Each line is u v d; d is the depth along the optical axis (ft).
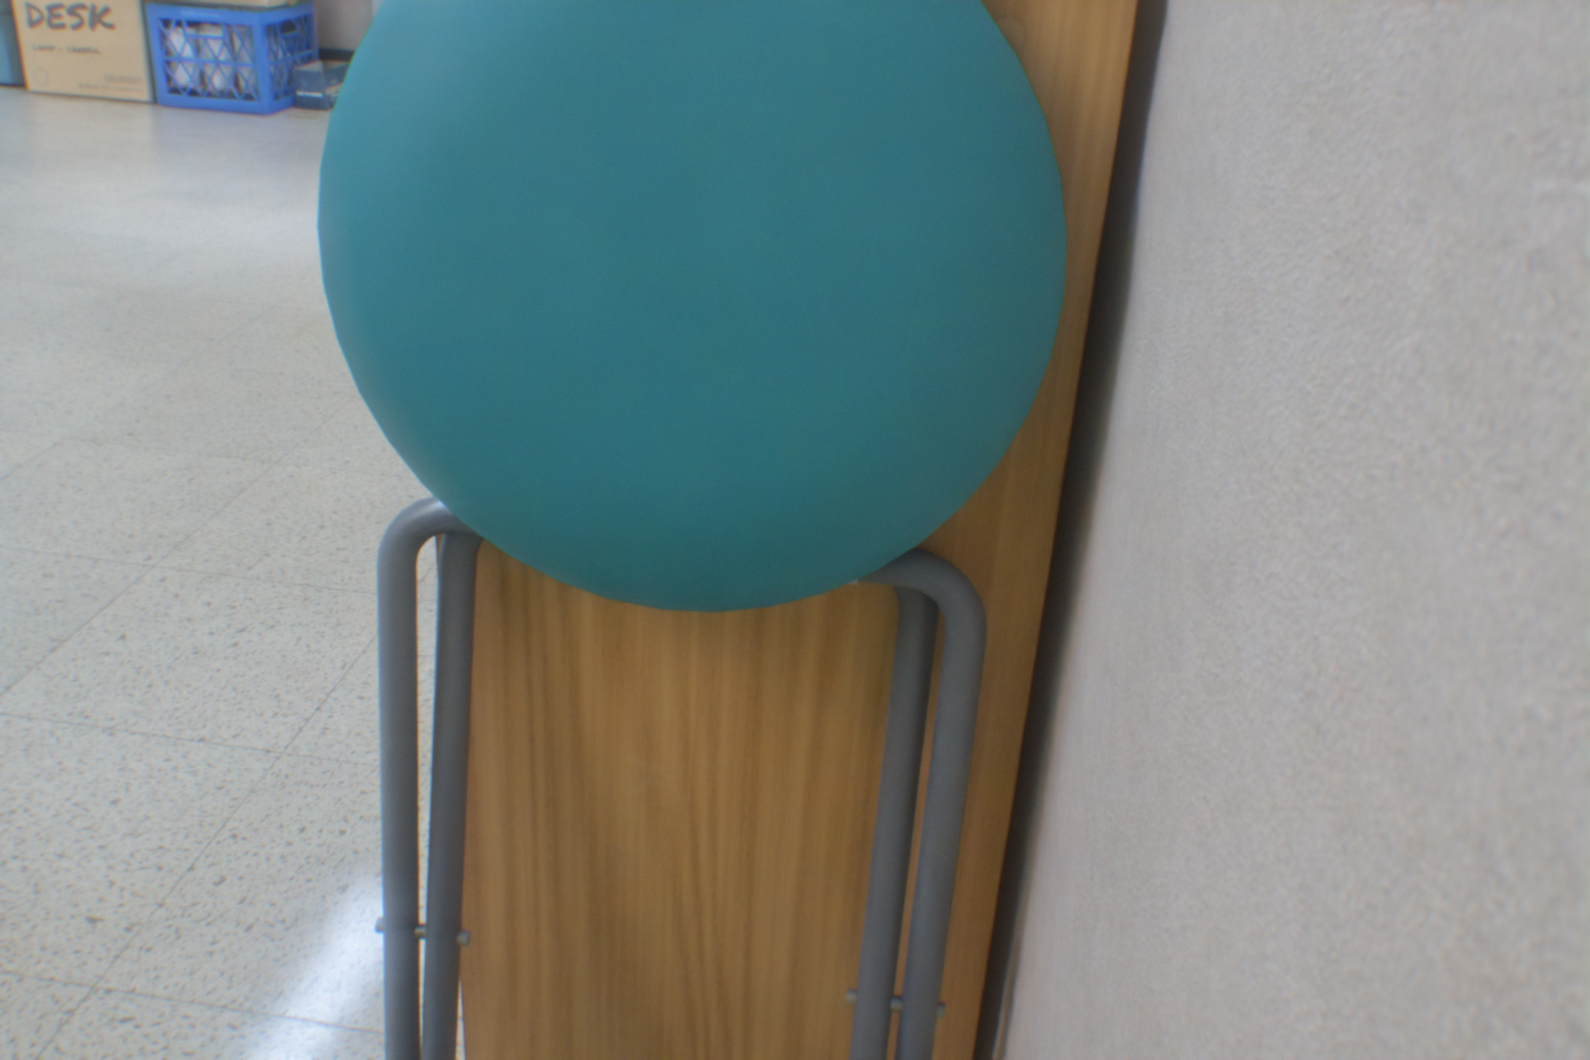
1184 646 1.206
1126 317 1.917
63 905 3.757
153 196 10.233
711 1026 2.737
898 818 2.272
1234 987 0.896
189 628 5.025
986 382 1.899
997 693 2.328
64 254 8.873
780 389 1.931
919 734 2.248
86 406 6.748
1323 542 0.810
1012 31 1.886
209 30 12.974
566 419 1.987
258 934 3.702
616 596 2.096
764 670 2.375
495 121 1.874
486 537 2.101
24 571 5.320
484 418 2.006
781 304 1.896
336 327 2.033
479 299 1.951
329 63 13.759
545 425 1.994
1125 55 1.883
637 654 2.399
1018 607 2.255
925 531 2.000
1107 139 1.932
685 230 1.883
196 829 4.060
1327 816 0.741
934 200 1.829
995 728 2.357
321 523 5.804
